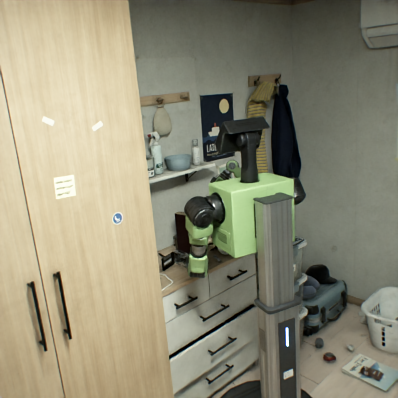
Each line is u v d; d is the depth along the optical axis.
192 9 2.534
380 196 3.027
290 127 3.130
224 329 2.400
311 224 3.510
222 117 2.833
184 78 2.567
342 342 2.932
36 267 1.478
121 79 1.600
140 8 2.293
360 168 3.084
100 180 1.600
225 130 1.660
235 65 2.849
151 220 1.793
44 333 1.489
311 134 3.306
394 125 2.839
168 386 2.003
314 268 3.304
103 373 1.737
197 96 2.658
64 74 1.448
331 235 3.397
